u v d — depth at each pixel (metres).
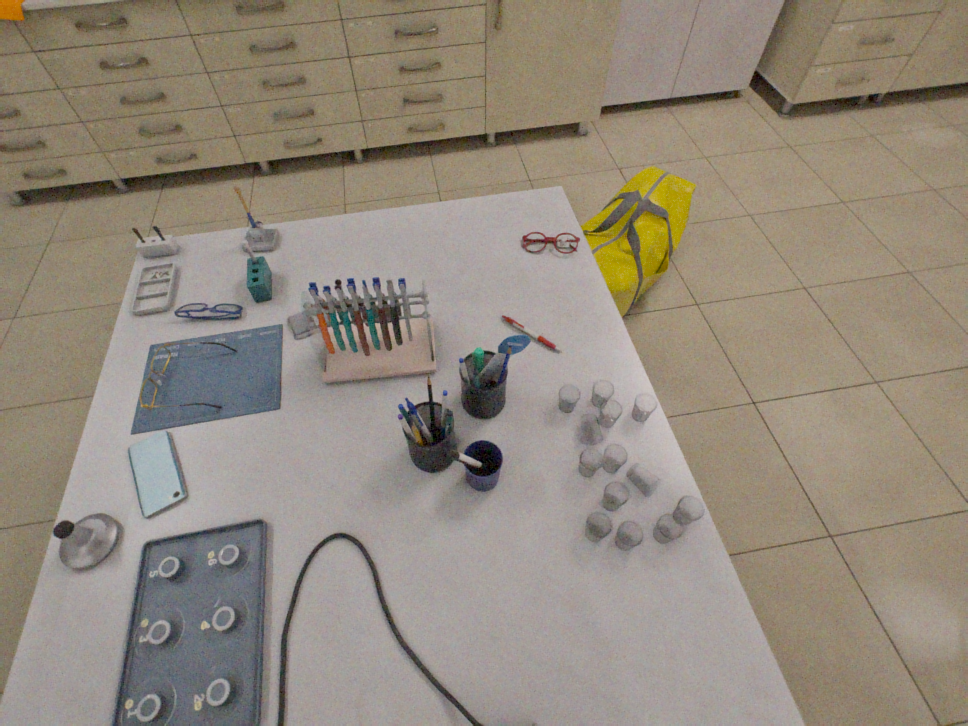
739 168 2.500
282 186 2.530
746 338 1.901
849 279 2.056
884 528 1.487
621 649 0.677
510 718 0.637
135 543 0.778
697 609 0.702
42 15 1.882
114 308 2.087
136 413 0.908
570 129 2.744
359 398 0.916
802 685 1.273
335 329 0.859
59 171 2.346
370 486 0.819
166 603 0.723
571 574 0.733
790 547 1.465
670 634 0.685
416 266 1.106
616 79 2.643
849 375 1.793
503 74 2.339
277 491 0.819
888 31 2.399
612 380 0.921
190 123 2.284
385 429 0.878
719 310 1.983
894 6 2.307
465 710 0.627
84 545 0.755
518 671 0.666
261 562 0.752
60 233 2.372
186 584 0.737
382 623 0.703
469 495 0.805
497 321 1.010
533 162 2.581
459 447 0.854
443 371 0.944
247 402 0.915
